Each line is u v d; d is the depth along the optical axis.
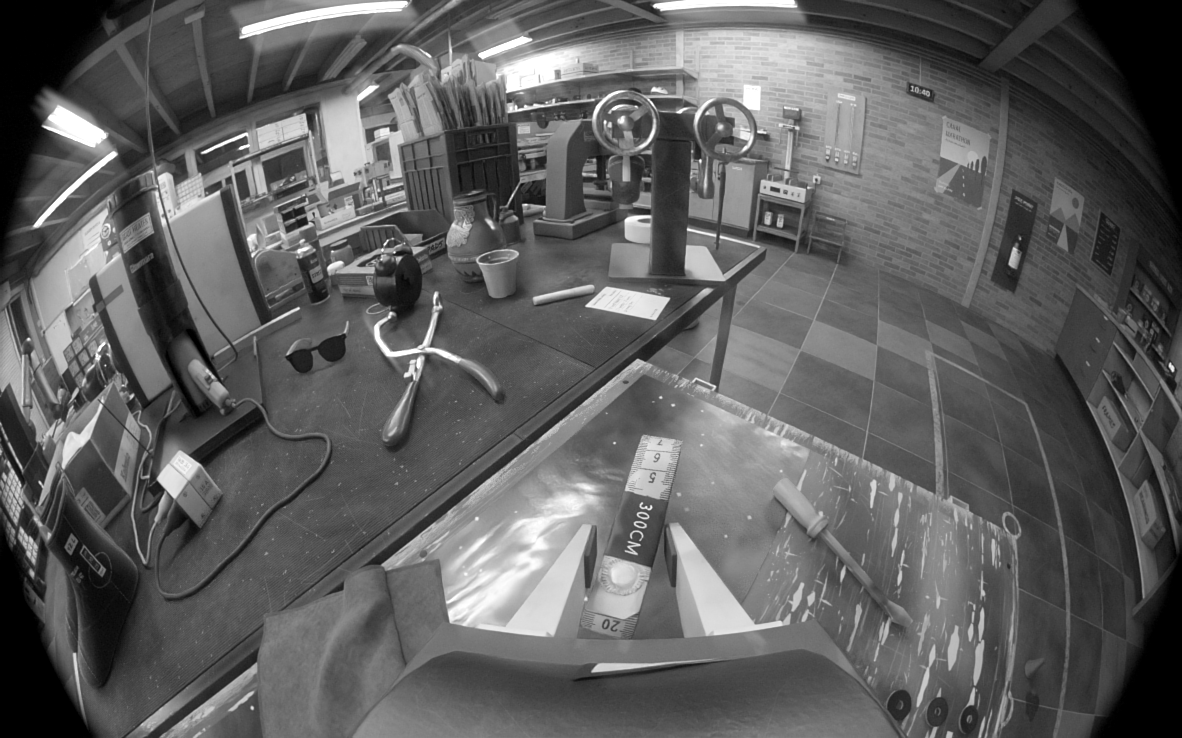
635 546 0.146
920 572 0.258
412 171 1.138
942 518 0.300
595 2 2.961
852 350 2.034
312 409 0.512
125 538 0.227
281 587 0.273
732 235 3.982
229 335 0.708
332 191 2.163
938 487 1.161
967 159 2.036
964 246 2.510
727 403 0.488
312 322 0.785
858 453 1.382
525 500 0.375
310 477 0.392
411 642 0.247
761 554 0.312
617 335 0.653
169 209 1.871
